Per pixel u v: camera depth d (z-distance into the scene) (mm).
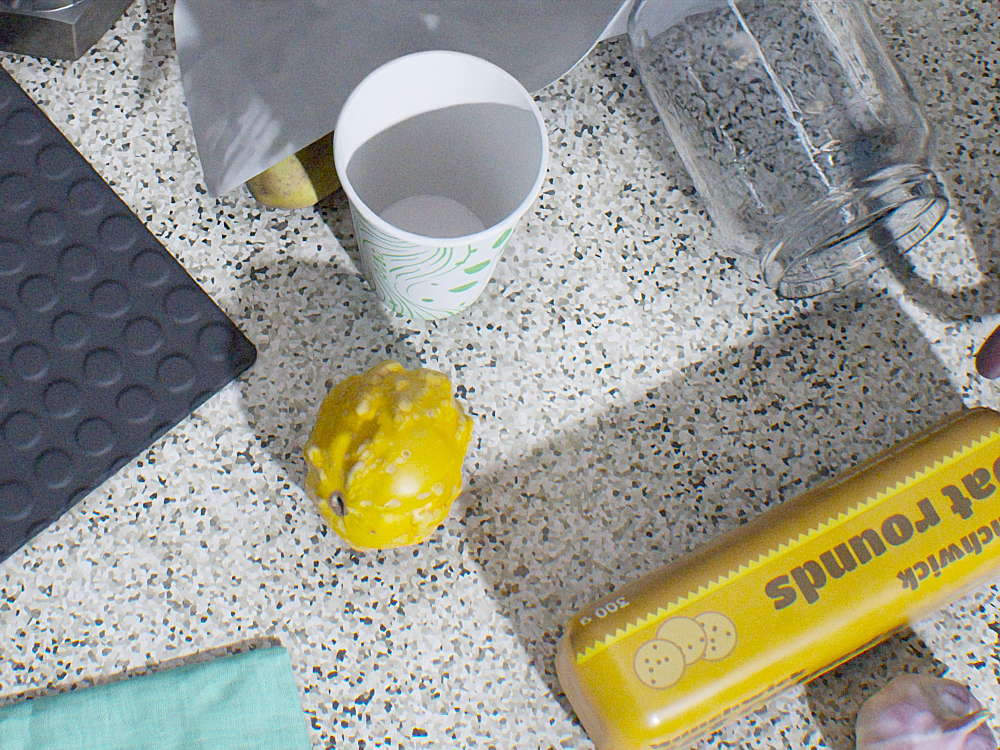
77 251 1064
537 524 1017
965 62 1114
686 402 1041
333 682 986
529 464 1028
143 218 1075
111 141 1091
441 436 974
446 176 1061
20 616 996
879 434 1036
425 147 1044
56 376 1038
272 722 973
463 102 1013
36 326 1048
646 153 1092
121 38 1113
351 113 984
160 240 1070
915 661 992
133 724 972
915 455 969
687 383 1045
